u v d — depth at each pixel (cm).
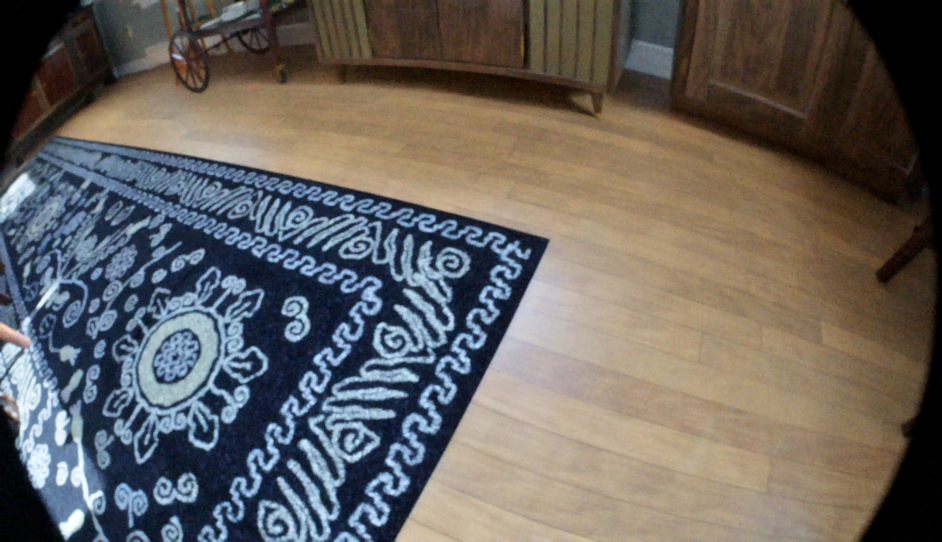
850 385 46.3
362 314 63.7
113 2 190.8
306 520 43.4
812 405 46.0
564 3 78.2
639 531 40.3
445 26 94.0
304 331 62.3
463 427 51.6
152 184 99.8
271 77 143.6
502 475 47.1
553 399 53.2
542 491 45.3
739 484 41.5
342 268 70.3
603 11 75.6
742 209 74.8
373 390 55.2
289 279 69.6
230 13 121.8
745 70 76.0
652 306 61.3
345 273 69.5
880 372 46.0
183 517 42.1
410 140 96.6
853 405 43.9
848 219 71.7
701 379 52.3
